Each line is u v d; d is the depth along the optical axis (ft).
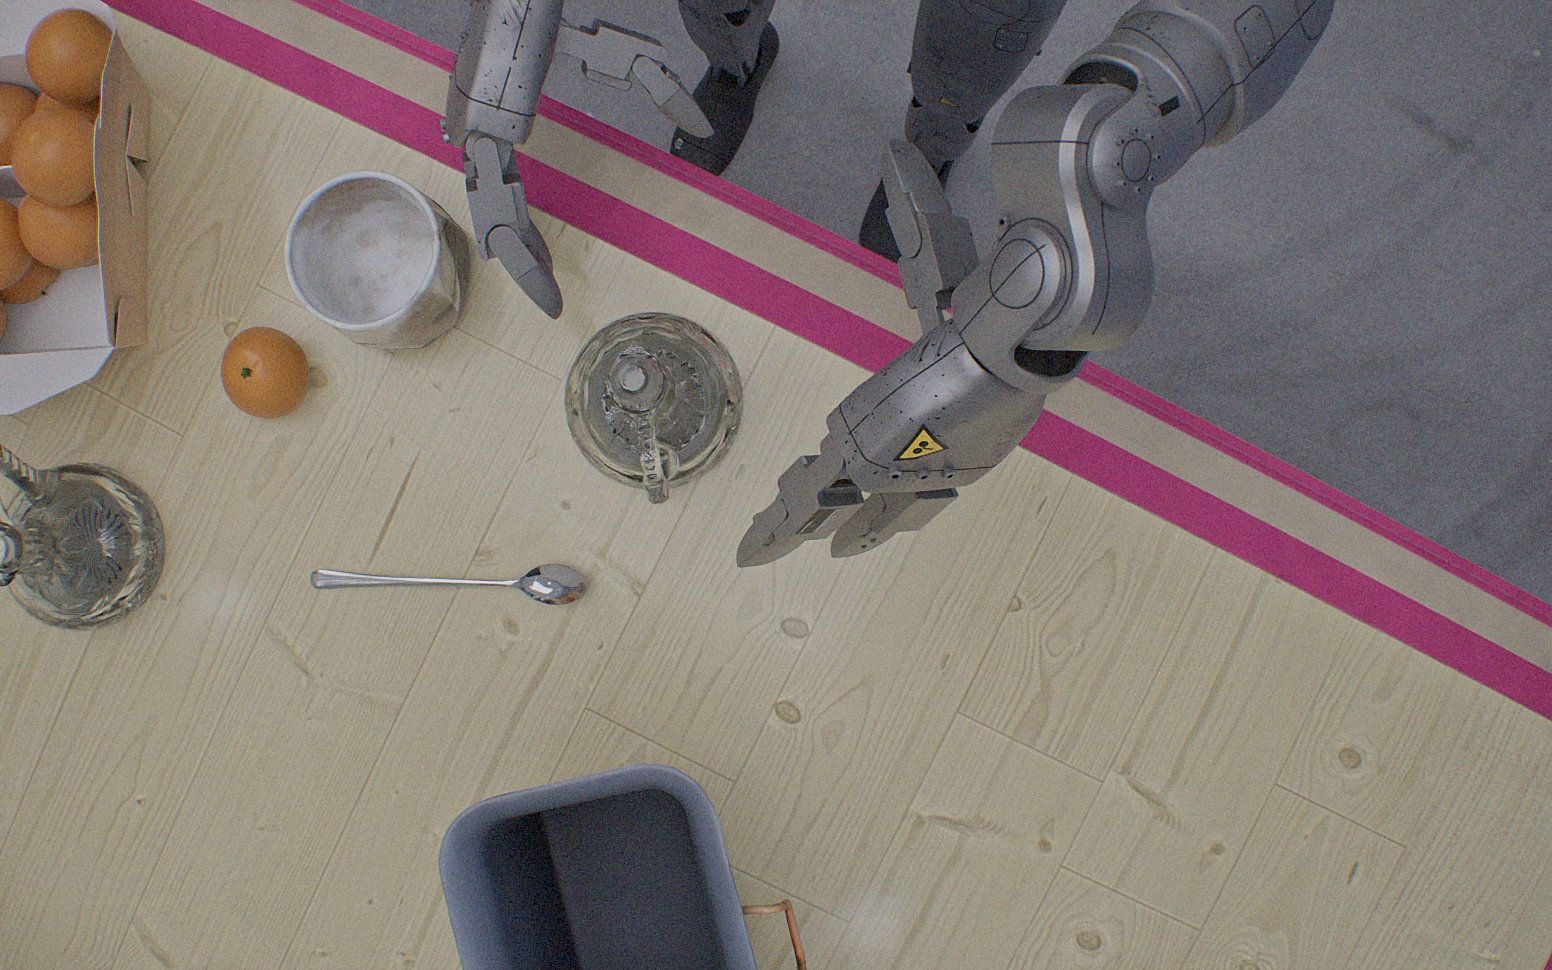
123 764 2.531
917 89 3.590
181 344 2.558
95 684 2.536
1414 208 5.189
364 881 2.523
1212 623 2.538
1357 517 2.554
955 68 3.298
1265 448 5.157
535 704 2.534
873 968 2.516
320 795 2.529
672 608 2.540
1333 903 2.518
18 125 2.418
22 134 2.135
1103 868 2.522
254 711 2.534
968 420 1.849
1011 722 2.532
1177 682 2.534
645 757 2.531
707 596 2.541
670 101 2.241
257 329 2.437
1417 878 2.519
